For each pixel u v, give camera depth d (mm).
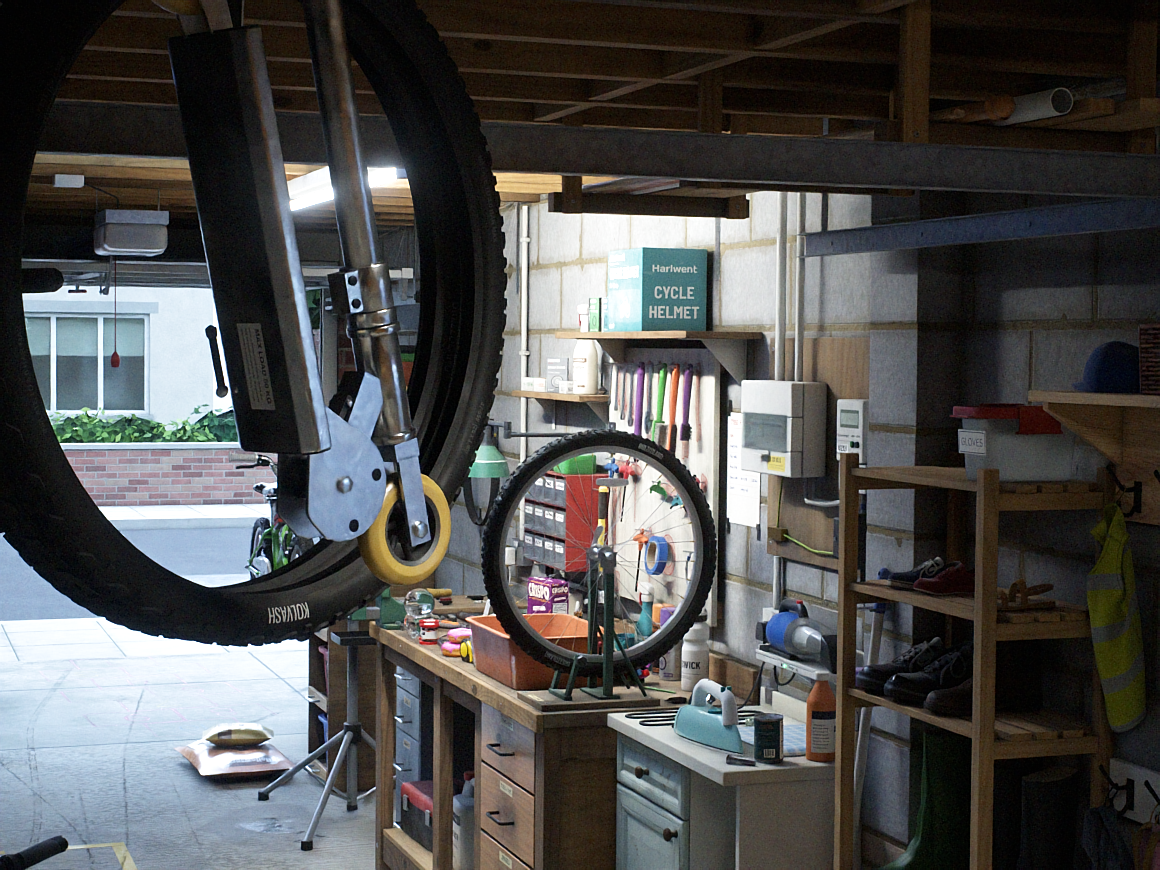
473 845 6184
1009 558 4159
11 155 1541
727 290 5510
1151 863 3580
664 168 2452
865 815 4536
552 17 3347
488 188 2011
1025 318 4097
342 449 1648
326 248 9218
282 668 11414
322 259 9214
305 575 1900
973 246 4287
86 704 10221
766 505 5278
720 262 5554
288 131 2297
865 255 4749
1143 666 3696
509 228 7369
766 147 2496
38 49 1564
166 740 9317
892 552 4413
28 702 10262
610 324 5798
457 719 6967
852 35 3532
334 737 7852
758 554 5327
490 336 2024
